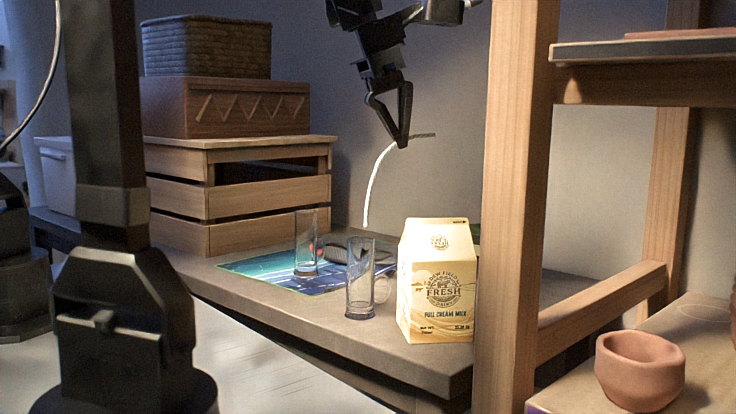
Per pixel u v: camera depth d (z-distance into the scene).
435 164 1.228
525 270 0.561
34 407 0.409
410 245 0.726
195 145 1.077
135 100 0.380
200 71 1.169
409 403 0.735
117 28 0.362
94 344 0.404
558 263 1.068
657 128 0.885
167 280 0.392
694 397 0.582
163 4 1.873
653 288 0.868
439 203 1.232
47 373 0.642
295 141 1.220
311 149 1.267
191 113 1.111
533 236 0.564
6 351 0.695
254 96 1.216
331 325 0.788
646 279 0.840
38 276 0.778
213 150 1.091
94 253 0.393
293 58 1.488
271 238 1.218
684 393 0.590
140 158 0.388
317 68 1.433
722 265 0.890
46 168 1.515
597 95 0.531
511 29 0.531
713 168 0.884
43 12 2.046
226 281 0.971
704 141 0.888
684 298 0.882
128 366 0.394
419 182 1.262
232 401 0.589
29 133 2.175
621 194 0.979
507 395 0.578
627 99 0.514
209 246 1.113
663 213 0.893
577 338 0.691
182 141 1.103
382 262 1.077
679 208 0.881
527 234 0.555
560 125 1.037
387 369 0.712
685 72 0.481
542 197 0.566
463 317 0.733
